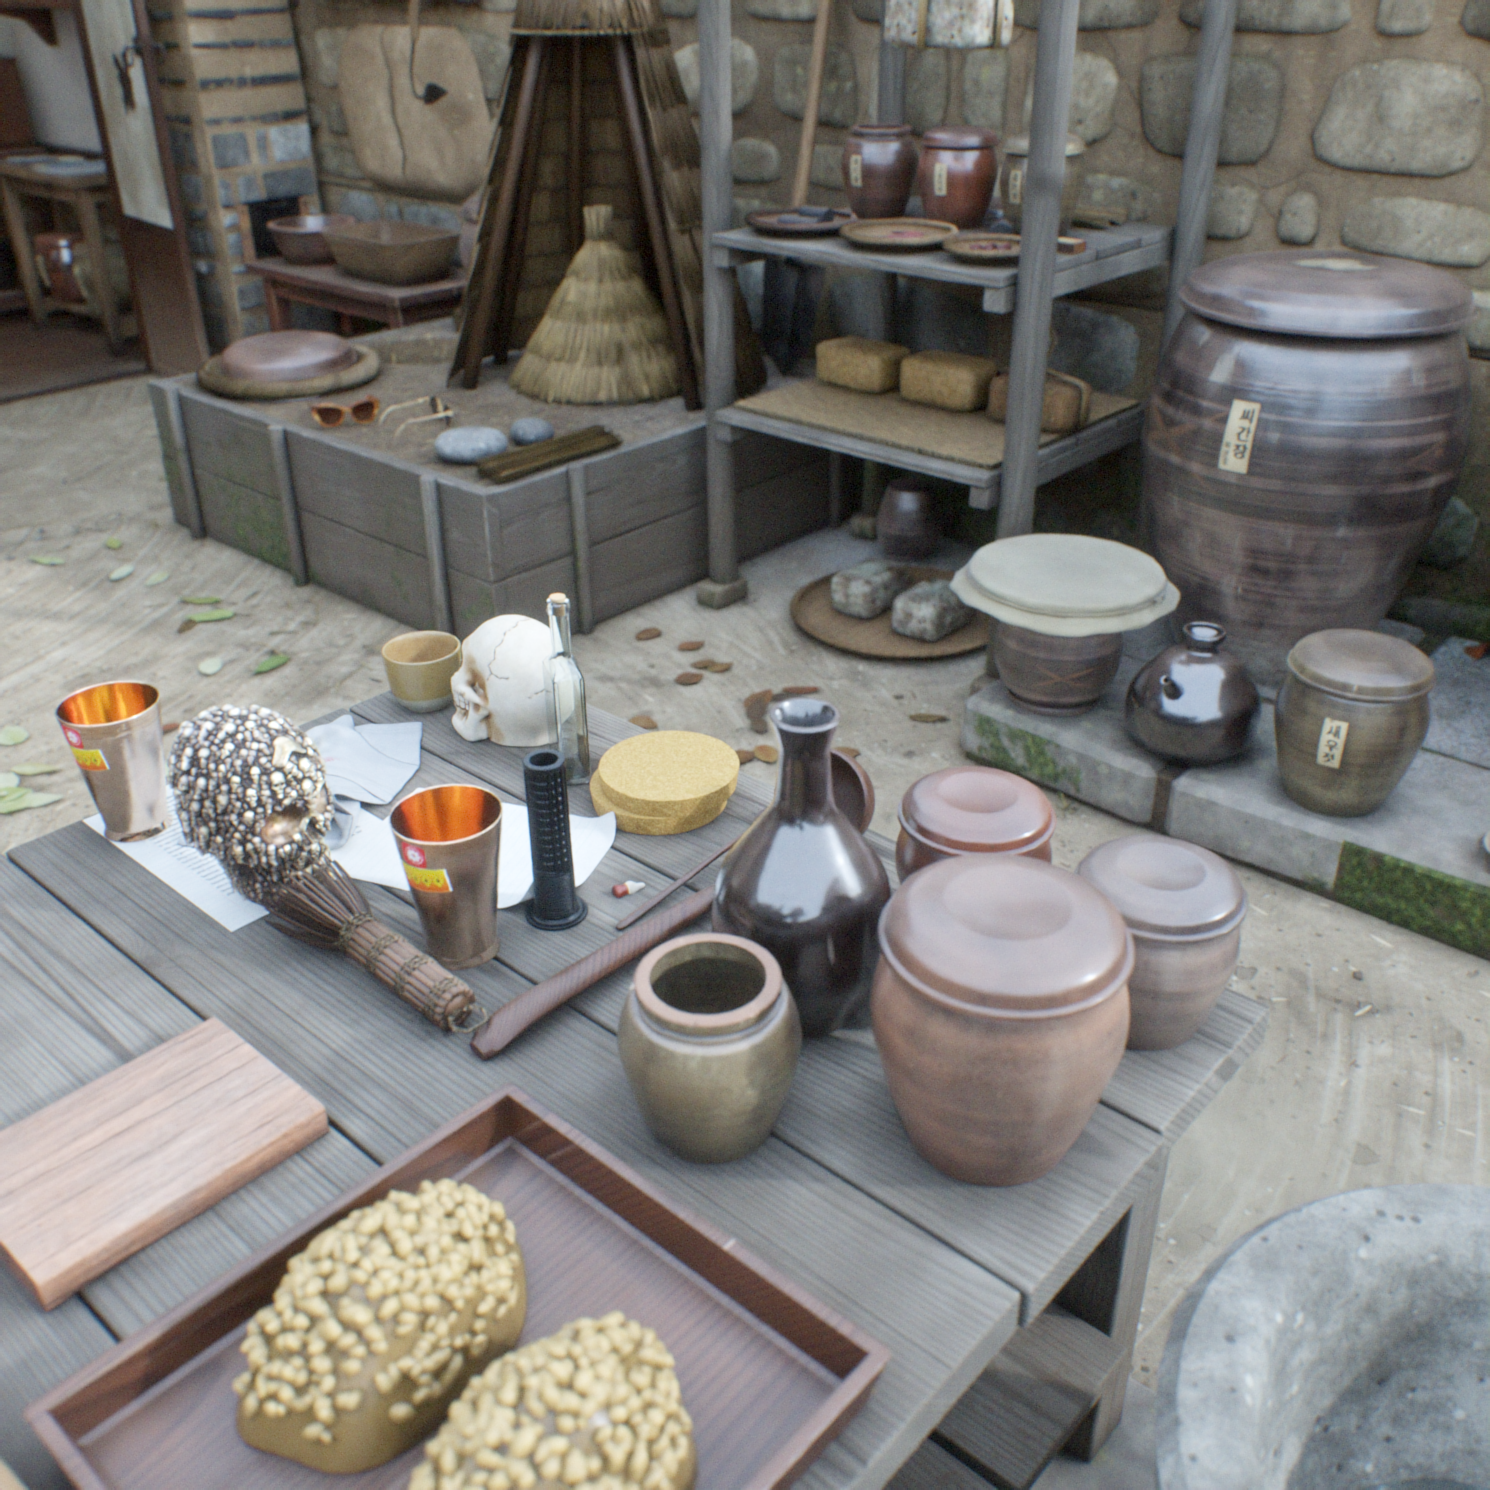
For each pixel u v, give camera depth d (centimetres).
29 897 118.8
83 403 470.5
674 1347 78.8
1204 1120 178.3
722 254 279.9
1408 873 208.7
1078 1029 82.5
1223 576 244.4
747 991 96.3
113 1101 94.0
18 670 294.3
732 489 308.4
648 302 335.3
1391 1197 94.1
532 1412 65.8
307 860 112.5
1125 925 87.7
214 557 348.7
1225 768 230.7
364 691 284.4
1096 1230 88.7
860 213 292.5
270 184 459.6
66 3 476.2
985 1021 81.9
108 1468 72.8
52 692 285.3
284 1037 103.1
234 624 313.6
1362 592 240.6
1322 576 237.3
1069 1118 85.7
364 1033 103.4
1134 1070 99.2
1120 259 267.4
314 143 474.2
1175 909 94.5
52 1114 93.0
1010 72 302.0
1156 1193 113.6
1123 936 84.6
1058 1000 80.7
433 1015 101.0
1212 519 239.4
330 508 315.3
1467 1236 92.0
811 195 347.6
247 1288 80.1
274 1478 72.2
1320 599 240.4
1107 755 236.4
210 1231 87.5
